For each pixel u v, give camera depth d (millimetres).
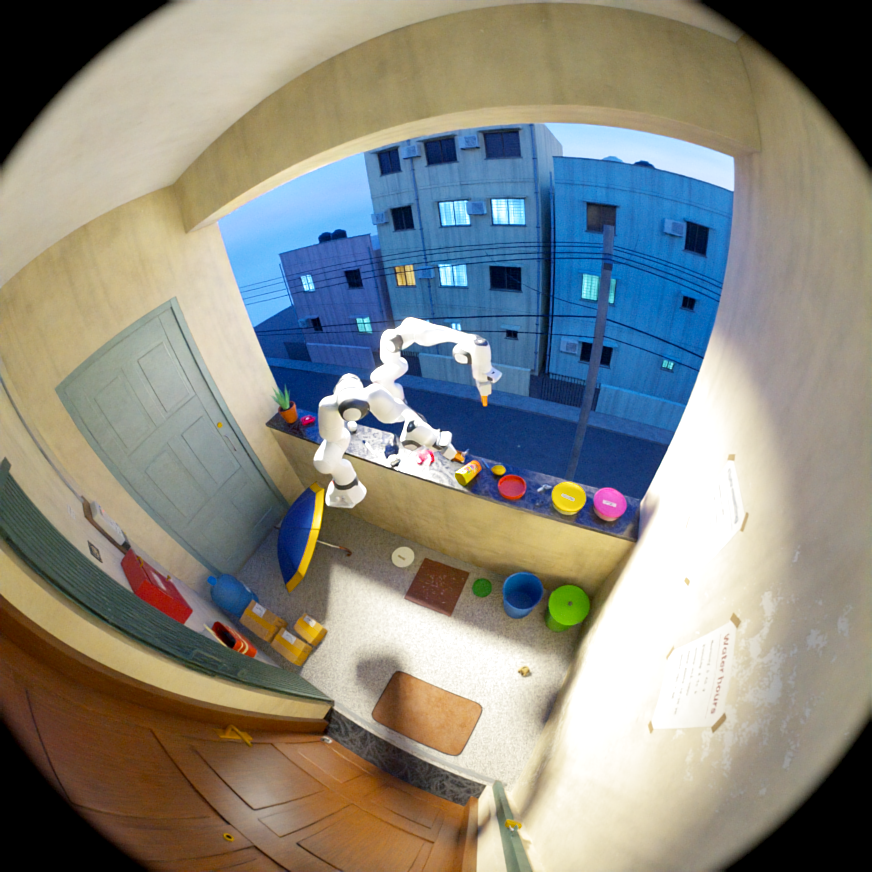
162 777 222
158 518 1566
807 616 162
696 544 645
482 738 1318
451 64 405
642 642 742
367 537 2502
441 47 363
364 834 451
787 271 286
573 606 1606
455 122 614
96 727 182
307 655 1783
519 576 1863
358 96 541
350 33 309
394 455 1834
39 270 468
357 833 444
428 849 452
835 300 158
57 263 566
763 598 288
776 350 375
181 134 523
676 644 531
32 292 477
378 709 1505
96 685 300
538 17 205
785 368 344
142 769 193
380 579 2216
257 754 675
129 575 847
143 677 487
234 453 2123
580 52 263
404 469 1771
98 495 1138
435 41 348
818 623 133
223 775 414
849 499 143
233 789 377
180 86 234
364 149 826
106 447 1188
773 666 183
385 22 280
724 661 314
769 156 179
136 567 879
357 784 855
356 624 1964
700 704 306
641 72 236
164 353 1443
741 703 203
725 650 329
